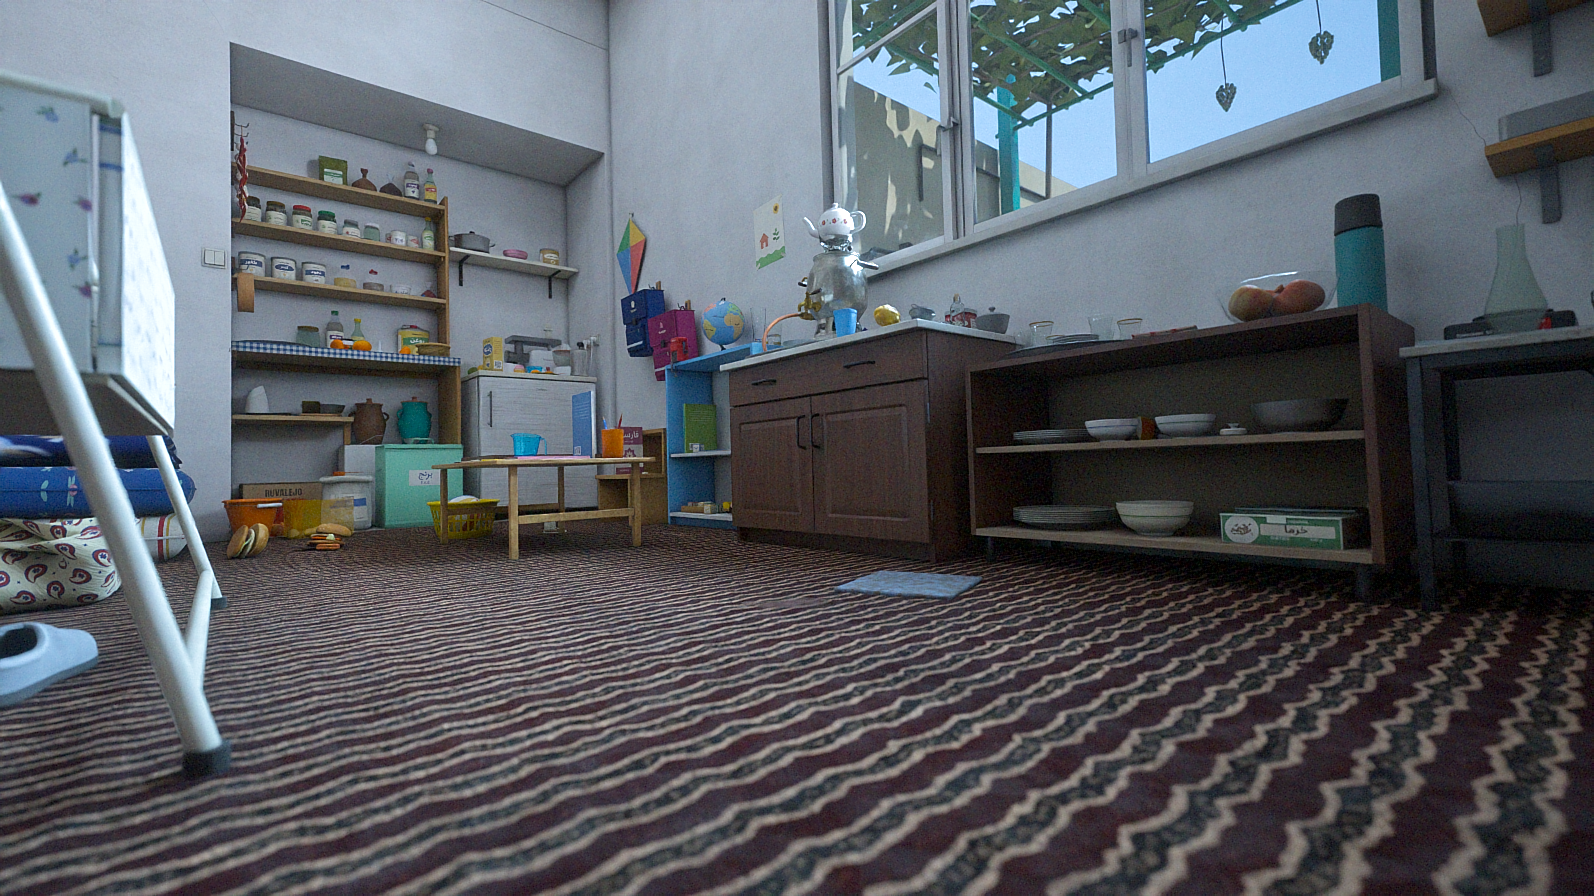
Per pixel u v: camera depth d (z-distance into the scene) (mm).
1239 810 492
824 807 510
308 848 477
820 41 2792
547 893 417
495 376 3836
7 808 557
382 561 2095
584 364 4196
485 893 419
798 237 2875
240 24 3146
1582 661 819
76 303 622
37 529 1460
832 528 1989
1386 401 1178
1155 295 1769
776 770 574
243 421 3420
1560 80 1245
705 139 3438
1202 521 1657
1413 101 1377
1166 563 1626
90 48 2835
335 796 553
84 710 790
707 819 497
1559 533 1027
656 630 1085
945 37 2341
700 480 3295
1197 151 1733
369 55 3466
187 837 499
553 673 870
